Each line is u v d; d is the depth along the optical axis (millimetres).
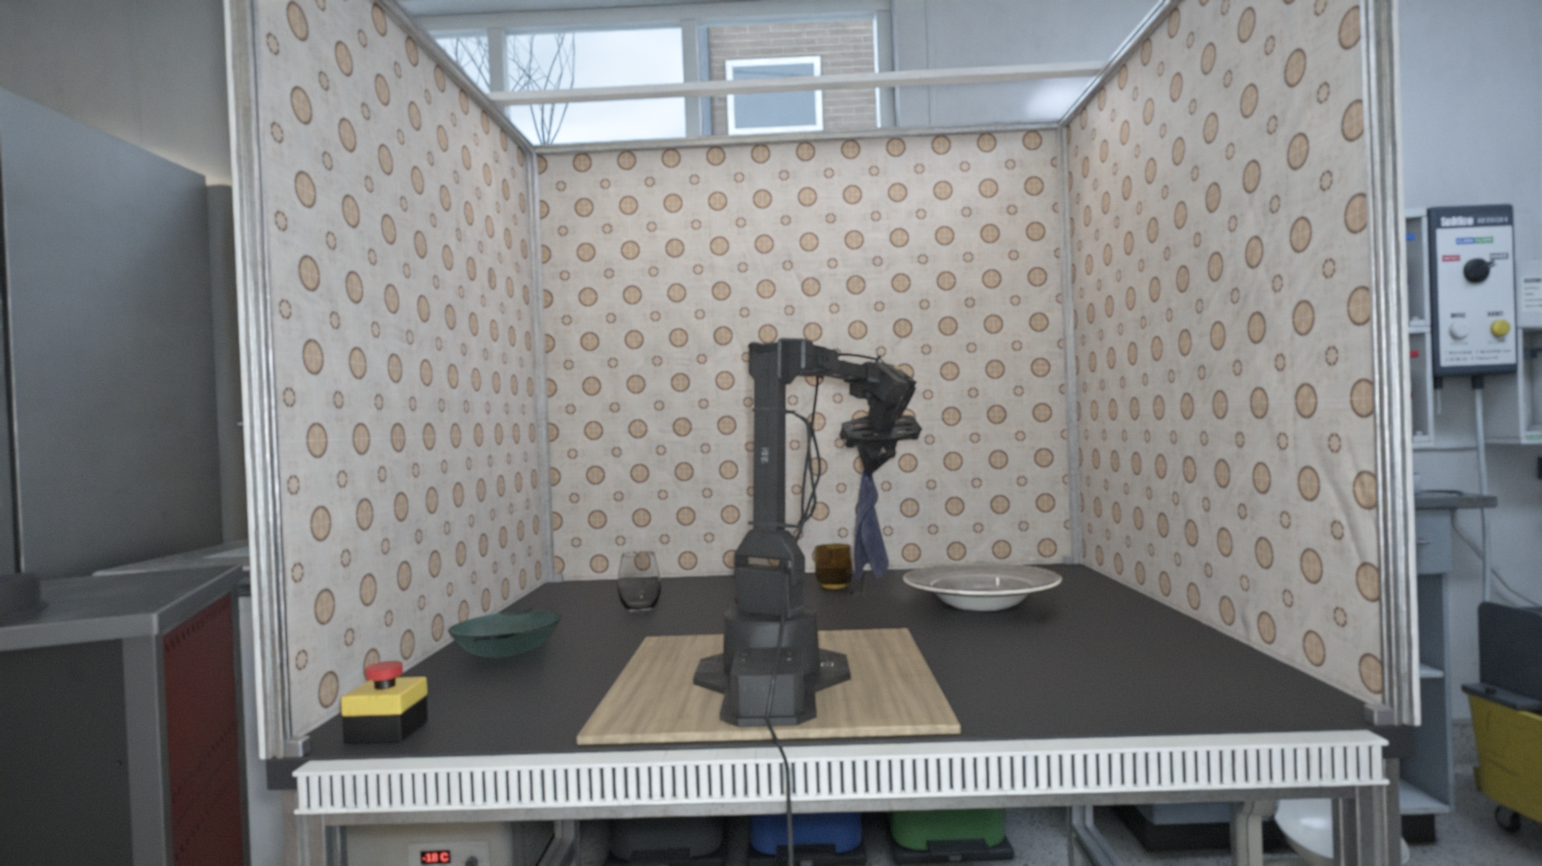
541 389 1880
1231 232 1175
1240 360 1165
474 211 1552
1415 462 2484
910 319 1873
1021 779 840
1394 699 859
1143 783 837
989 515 1874
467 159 1527
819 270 1878
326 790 860
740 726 902
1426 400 2339
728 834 2284
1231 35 1155
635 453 1894
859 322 1877
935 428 1875
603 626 1438
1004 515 1873
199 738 1263
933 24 2485
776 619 1050
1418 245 2345
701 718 934
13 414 1825
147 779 1090
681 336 1888
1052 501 1870
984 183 1865
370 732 925
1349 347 936
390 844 1892
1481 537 2484
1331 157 954
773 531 1081
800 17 2601
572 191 1891
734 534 1891
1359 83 903
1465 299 2318
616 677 1137
